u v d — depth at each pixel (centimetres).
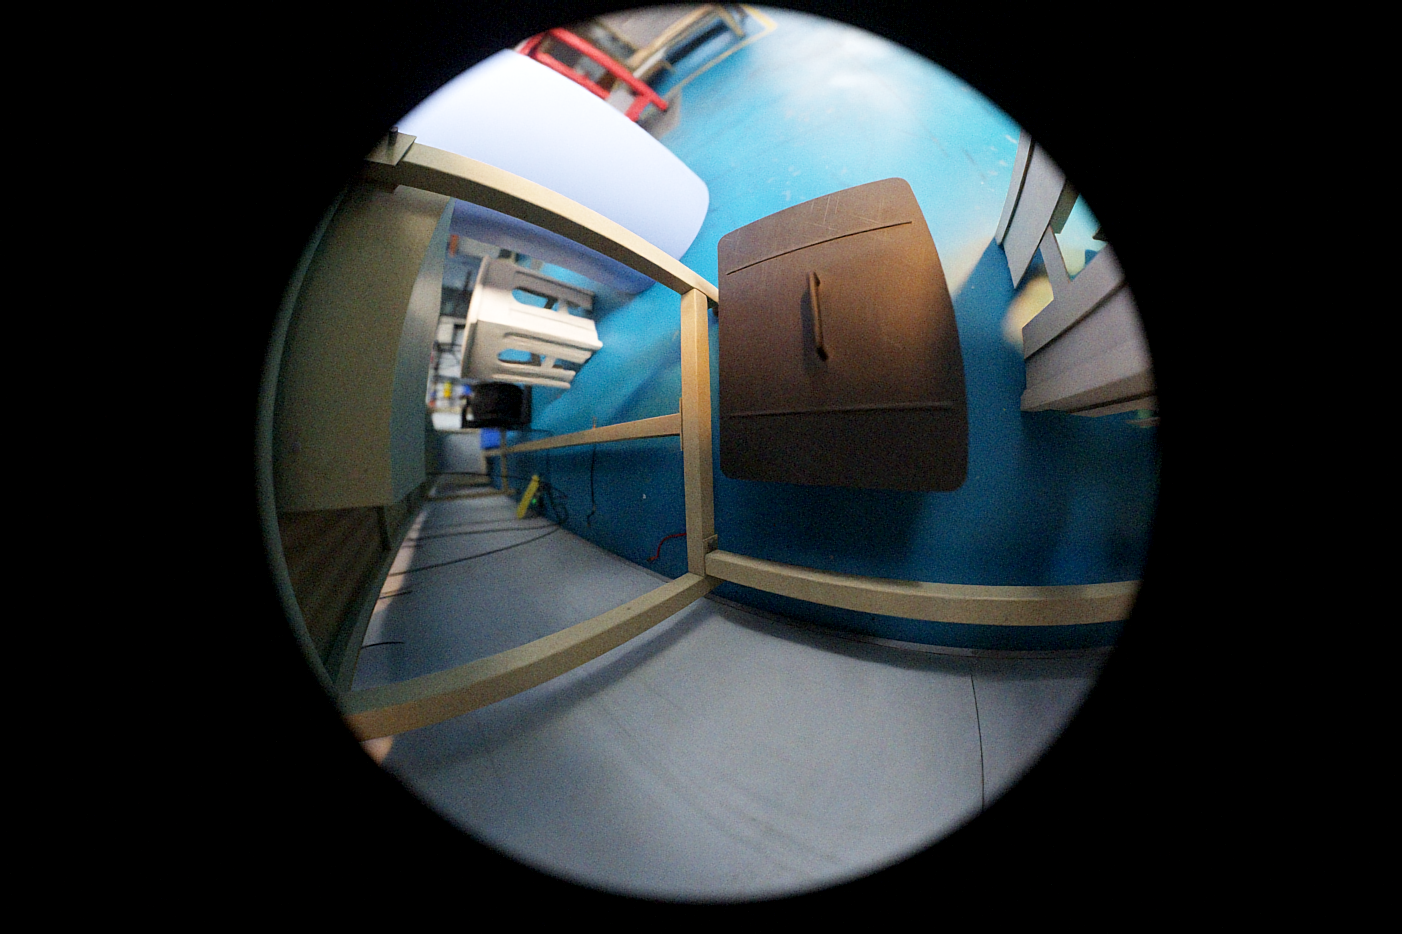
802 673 31.2
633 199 43.0
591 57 32.6
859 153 30.8
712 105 52.4
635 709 25.5
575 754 17.2
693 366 44.4
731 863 6.5
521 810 8.5
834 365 27.2
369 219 8.9
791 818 10.4
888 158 27.7
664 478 66.8
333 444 10.9
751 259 32.8
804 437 29.8
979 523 27.1
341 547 18.3
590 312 93.0
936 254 18.4
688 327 45.0
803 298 28.7
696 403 44.2
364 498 13.4
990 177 17.1
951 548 29.6
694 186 50.5
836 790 12.4
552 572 66.6
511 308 61.9
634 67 69.0
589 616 47.3
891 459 23.9
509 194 17.7
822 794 12.4
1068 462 18.1
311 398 8.7
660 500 68.0
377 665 16.7
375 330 13.4
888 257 21.8
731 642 40.6
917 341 21.4
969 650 24.9
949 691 19.7
